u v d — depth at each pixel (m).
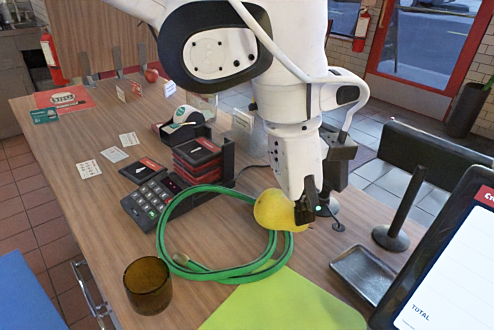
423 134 0.566
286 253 0.637
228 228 0.719
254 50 0.290
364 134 2.971
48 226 1.946
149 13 0.374
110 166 0.915
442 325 0.326
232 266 0.634
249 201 0.775
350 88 0.355
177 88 1.424
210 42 0.281
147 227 0.694
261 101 0.359
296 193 0.409
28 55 3.132
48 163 0.924
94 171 0.891
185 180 0.794
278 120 0.358
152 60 1.597
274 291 0.583
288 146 0.373
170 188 0.768
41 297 0.646
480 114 2.901
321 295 0.578
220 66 0.295
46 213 2.041
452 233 0.326
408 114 3.348
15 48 2.518
